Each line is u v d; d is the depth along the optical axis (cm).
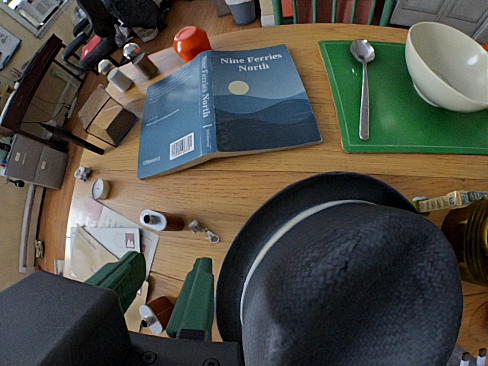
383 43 21.6
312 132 21.5
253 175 23.3
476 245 9.3
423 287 7.2
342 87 22.0
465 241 10.8
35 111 152.6
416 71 14.7
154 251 24.6
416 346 5.9
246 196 23.0
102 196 29.0
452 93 11.7
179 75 28.8
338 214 13.1
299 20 49.2
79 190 33.5
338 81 22.4
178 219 23.1
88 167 34.1
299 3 43.2
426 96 16.0
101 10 93.5
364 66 20.0
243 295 17.2
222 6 137.6
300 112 22.5
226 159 24.9
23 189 146.9
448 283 6.2
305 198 20.5
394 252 8.0
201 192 24.8
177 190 25.9
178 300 7.6
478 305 10.4
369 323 8.5
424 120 17.6
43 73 124.1
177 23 168.5
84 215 30.9
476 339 9.2
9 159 103.9
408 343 6.3
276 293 10.1
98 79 189.0
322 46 24.5
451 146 15.7
